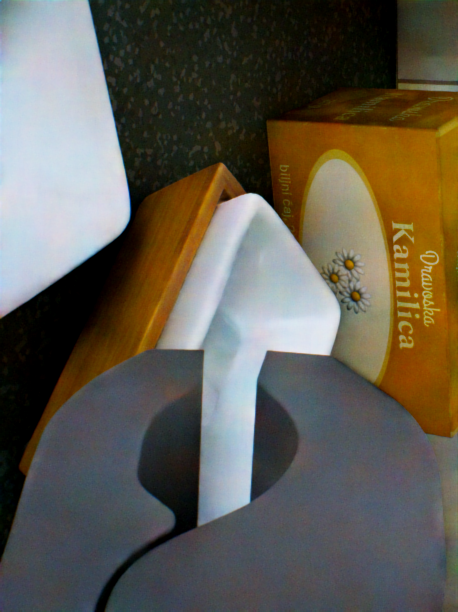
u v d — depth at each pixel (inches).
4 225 12.41
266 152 19.47
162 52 16.73
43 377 15.02
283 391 8.98
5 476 14.54
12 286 11.70
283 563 6.80
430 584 6.75
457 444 24.55
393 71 23.59
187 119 17.40
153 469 8.42
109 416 8.22
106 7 15.57
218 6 17.90
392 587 6.69
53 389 15.21
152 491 8.47
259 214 15.86
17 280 11.78
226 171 15.86
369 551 6.98
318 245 19.59
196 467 9.32
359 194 18.97
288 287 17.27
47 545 6.76
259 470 9.28
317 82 20.83
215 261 15.16
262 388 9.07
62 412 8.25
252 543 6.95
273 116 19.58
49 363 15.10
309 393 8.99
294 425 8.36
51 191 12.95
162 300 14.78
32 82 12.50
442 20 22.88
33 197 12.89
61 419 8.12
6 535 14.63
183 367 9.45
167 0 16.74
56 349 15.20
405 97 20.39
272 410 8.89
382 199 18.82
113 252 16.09
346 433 8.26
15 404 14.60
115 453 7.71
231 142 18.50
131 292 15.22
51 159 12.83
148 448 8.20
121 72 15.95
